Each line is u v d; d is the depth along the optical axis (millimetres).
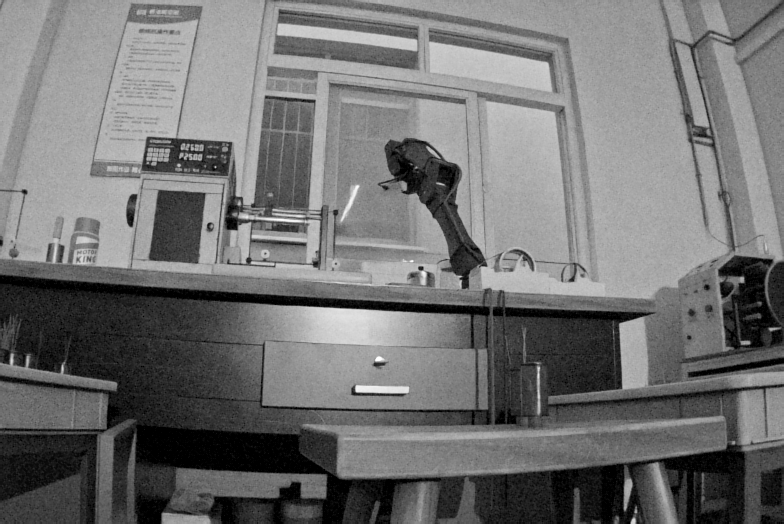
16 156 2192
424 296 1072
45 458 884
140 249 1126
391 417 1050
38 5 2272
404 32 3029
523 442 422
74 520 867
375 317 1095
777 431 495
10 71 2165
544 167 4740
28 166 2236
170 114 2423
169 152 1187
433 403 1055
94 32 2462
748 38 3008
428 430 471
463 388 1074
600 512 1059
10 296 960
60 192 2240
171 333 1010
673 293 2714
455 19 2919
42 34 2264
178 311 1023
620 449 441
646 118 2981
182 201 1173
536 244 4529
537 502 1041
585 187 2812
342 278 1060
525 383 513
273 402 998
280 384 1009
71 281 953
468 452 410
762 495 1854
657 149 2938
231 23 2613
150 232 1140
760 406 499
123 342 987
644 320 2636
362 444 392
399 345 1090
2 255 2118
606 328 1188
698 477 1471
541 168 4731
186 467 1549
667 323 2661
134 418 956
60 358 953
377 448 394
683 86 3108
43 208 2206
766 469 490
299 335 1057
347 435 393
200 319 1028
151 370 985
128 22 2502
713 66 3094
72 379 670
